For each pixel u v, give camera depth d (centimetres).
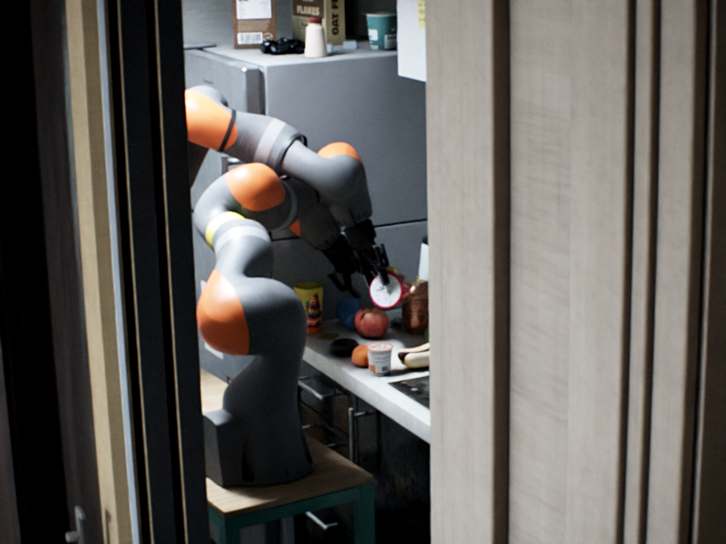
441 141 93.8
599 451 81.5
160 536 192.9
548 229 85.5
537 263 87.1
